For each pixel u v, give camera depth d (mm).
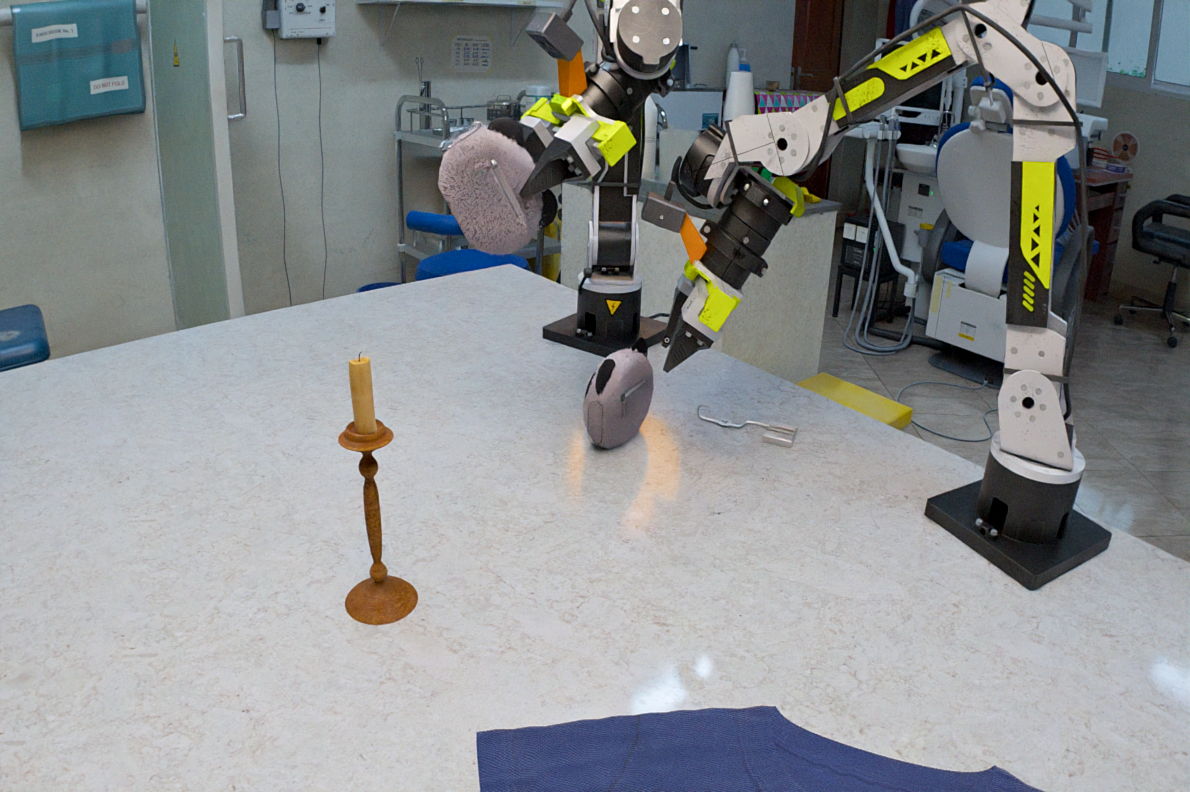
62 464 769
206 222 2021
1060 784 443
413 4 3098
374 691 524
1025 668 546
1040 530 665
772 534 717
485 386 997
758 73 4596
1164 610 597
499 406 946
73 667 509
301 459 811
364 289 3253
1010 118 2691
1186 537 2063
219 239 1934
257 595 607
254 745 470
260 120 2838
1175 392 3113
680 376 1046
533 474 804
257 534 684
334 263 3220
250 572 634
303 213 3066
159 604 585
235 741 471
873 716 512
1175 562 661
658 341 1156
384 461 816
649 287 1997
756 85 4615
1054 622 593
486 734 493
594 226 1073
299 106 2923
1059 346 628
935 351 3449
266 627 574
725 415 943
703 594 636
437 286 1376
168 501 722
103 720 469
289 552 663
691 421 926
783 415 948
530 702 523
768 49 4595
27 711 464
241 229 2916
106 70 2319
